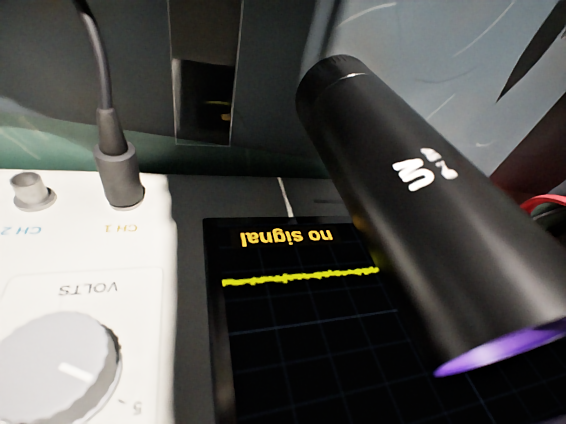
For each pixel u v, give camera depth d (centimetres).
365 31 11.8
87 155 13.2
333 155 9.8
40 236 10.1
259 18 10.6
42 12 9.0
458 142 17.9
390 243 7.1
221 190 13.9
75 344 6.7
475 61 13.9
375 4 11.1
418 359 9.9
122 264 10.0
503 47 13.7
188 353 8.5
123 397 7.4
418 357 9.9
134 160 10.5
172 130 13.1
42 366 6.3
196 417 7.5
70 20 9.4
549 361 11.0
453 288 5.6
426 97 14.9
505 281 5.1
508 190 23.5
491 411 9.2
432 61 13.4
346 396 8.5
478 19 12.4
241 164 15.6
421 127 8.3
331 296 10.9
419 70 13.6
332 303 10.7
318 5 10.7
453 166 7.0
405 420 8.4
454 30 12.6
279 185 15.2
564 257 5.3
